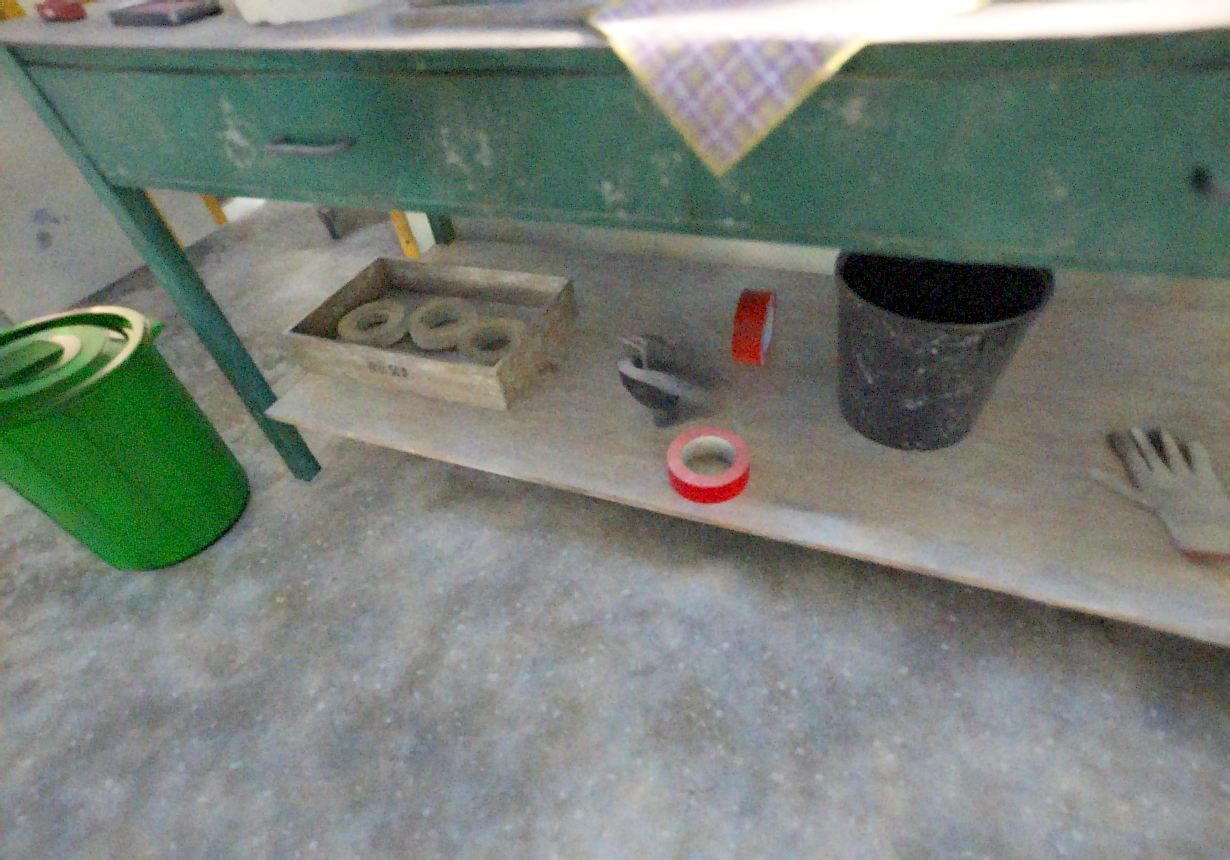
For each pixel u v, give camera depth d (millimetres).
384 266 1397
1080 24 395
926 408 868
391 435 1091
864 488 905
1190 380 992
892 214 528
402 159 671
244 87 683
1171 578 761
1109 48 413
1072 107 437
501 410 1106
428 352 1241
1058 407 979
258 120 707
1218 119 417
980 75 446
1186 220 458
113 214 925
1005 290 906
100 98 775
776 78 448
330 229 2076
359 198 735
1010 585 774
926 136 480
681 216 599
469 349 1165
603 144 579
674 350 1123
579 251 1491
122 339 1055
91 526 1072
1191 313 1107
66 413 947
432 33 575
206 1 744
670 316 1262
